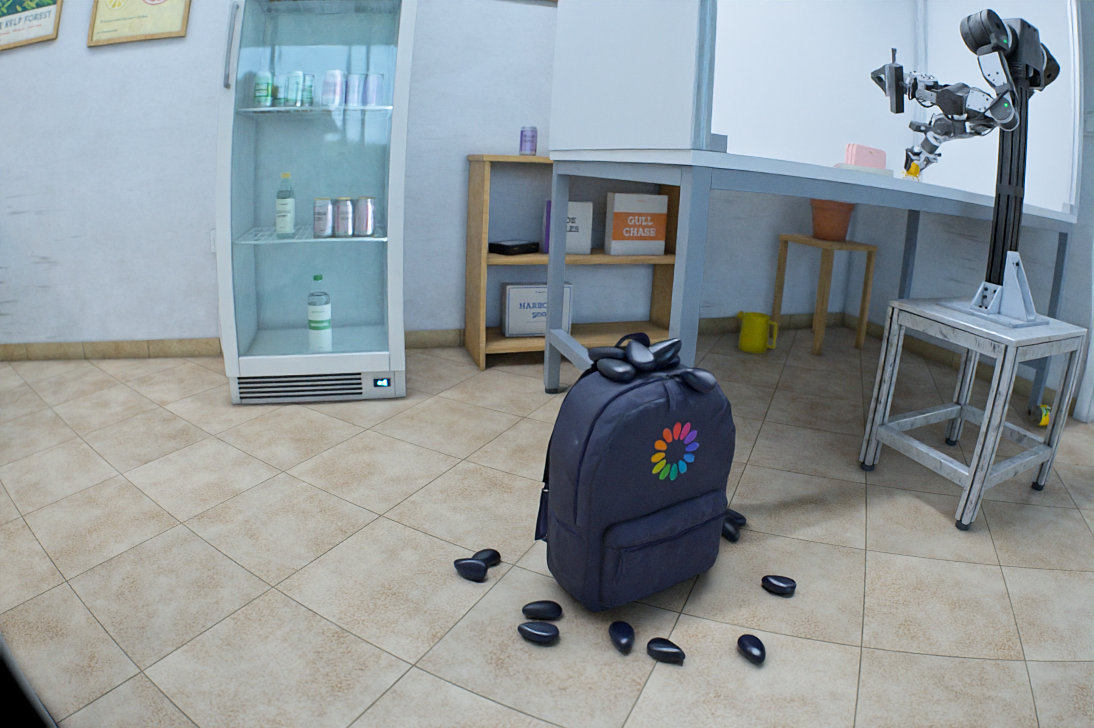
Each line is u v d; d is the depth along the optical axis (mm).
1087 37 1704
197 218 1943
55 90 1546
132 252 1852
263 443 1464
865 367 2509
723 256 2862
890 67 1302
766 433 1803
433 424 1721
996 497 1370
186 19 1717
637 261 2364
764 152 2194
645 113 1271
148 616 747
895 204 1367
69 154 1643
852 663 845
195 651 712
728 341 2809
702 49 1078
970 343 1235
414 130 2207
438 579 1040
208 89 1846
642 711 762
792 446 1715
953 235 2522
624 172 1418
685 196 1167
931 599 992
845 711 738
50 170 1615
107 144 1713
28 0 1359
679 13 1114
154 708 566
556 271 1941
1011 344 1124
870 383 2300
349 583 984
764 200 2883
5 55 1379
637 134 1311
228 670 698
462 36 2186
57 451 1158
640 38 1275
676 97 1147
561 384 2130
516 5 2232
